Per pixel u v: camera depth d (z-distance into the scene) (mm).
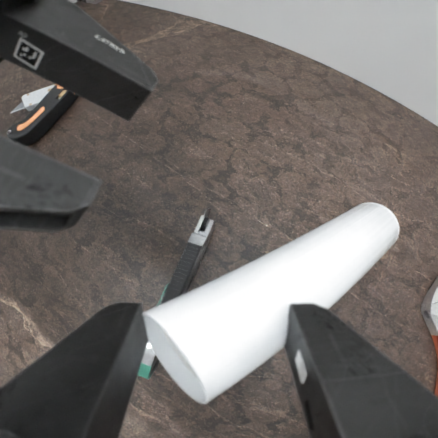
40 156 68
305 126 335
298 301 116
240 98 353
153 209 295
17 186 62
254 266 131
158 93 359
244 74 371
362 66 344
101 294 262
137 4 472
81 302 259
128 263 274
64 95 333
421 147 326
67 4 89
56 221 85
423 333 241
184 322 95
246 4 356
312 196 299
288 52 394
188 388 109
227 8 382
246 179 307
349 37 315
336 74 375
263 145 324
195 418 218
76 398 59
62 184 70
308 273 128
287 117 340
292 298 115
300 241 154
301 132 331
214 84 363
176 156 319
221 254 277
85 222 290
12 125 317
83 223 290
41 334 245
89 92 106
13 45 82
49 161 70
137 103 111
